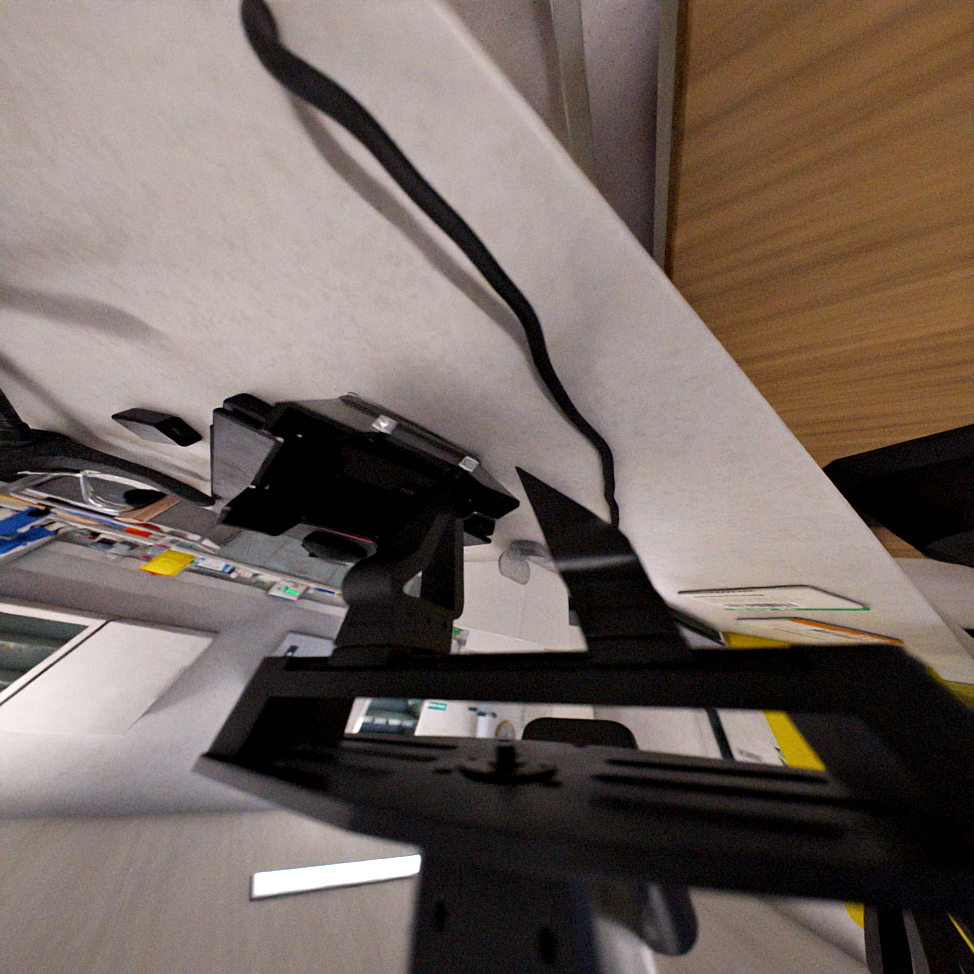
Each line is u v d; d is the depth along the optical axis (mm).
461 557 116
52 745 1566
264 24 51
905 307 147
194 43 59
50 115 74
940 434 200
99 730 1526
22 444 237
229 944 1123
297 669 71
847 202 121
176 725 1835
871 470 233
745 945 1697
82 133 76
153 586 2136
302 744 67
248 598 2414
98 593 1967
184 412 201
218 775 52
